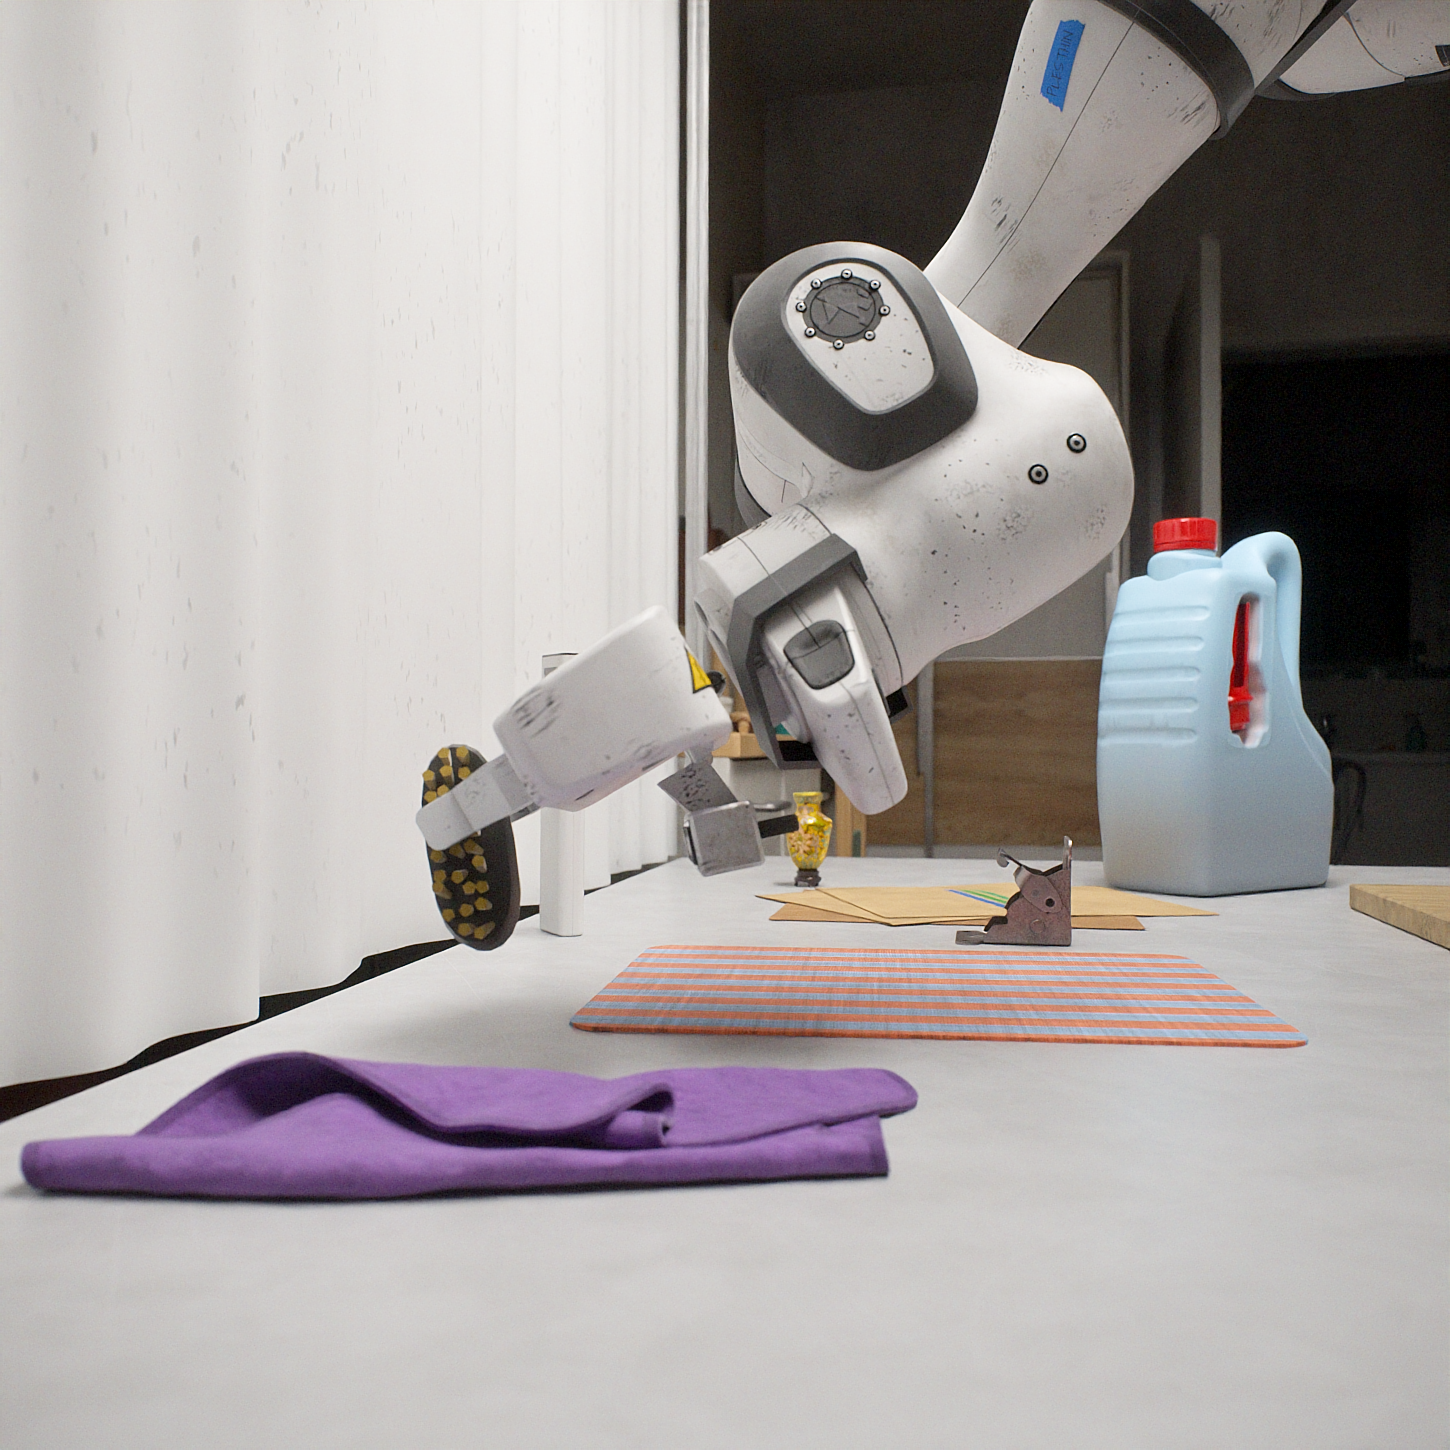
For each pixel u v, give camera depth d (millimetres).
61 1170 364
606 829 1174
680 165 3162
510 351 964
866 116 4131
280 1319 287
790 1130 413
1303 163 3873
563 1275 311
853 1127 425
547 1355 271
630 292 1319
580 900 863
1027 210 673
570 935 859
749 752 1612
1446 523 5842
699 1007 619
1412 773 5356
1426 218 3805
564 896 858
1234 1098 470
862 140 4133
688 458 1491
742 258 3865
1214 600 1095
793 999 640
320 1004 634
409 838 822
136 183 534
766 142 4194
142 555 539
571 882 859
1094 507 547
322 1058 411
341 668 694
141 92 540
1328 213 3858
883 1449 235
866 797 522
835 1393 255
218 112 585
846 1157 379
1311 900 1075
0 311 477
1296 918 963
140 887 536
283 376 662
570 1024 588
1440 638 5888
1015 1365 267
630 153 1318
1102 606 3484
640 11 1349
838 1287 305
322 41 680
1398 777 5367
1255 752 1114
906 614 539
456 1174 362
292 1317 288
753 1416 246
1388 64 700
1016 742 3524
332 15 686
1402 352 3911
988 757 3538
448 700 849
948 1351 273
